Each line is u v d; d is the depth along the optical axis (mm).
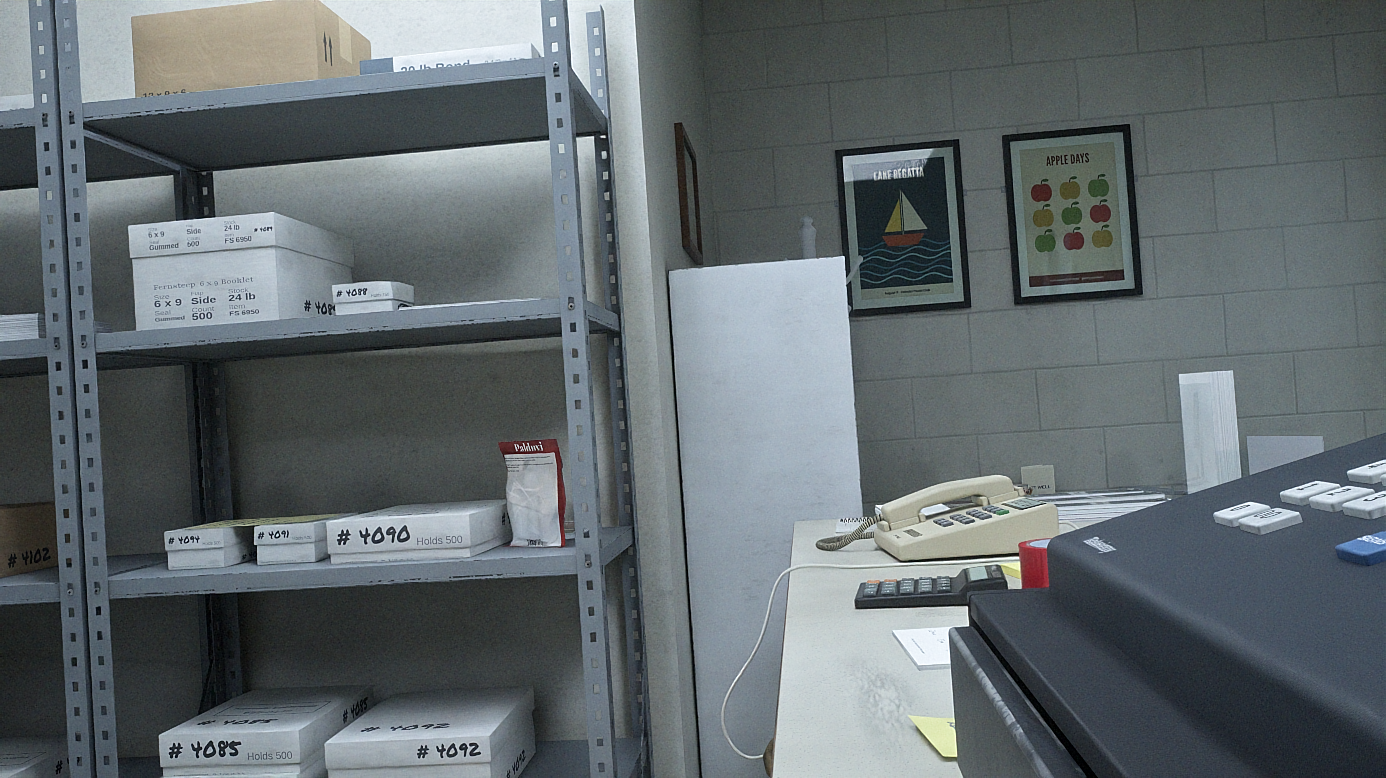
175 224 1817
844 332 2336
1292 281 3754
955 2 3881
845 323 2336
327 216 2218
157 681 2236
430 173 2198
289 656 2210
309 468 2212
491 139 2110
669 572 2138
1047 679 414
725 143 3952
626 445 2103
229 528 1873
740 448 2353
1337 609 328
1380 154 3733
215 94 1779
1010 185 3832
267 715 1895
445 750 1739
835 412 2335
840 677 880
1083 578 506
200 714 1924
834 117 3915
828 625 1087
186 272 1816
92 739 1787
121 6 2268
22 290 2279
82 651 1782
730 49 3956
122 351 1795
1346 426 3729
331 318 1754
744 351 2356
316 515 1998
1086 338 3817
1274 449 3315
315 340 1905
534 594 2163
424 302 2195
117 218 2261
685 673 2241
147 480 2245
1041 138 3829
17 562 1966
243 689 2218
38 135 1805
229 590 1763
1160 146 3804
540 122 2013
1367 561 360
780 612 2339
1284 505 481
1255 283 3766
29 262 2279
